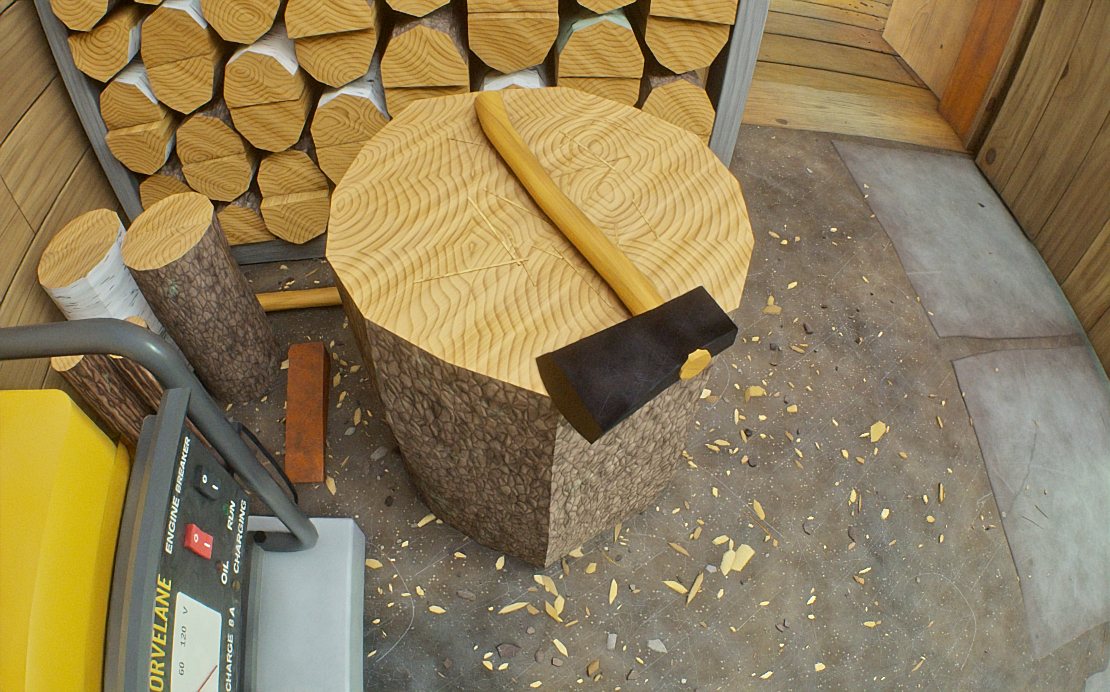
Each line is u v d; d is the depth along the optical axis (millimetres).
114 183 845
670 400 540
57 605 263
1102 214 890
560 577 756
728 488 829
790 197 1183
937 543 768
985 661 652
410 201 526
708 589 747
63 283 635
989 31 1147
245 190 907
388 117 835
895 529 785
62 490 291
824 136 1328
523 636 712
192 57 686
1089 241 946
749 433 875
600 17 719
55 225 730
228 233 971
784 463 849
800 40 1644
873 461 849
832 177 1235
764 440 871
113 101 710
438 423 539
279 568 678
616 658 697
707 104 832
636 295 440
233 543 467
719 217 522
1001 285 1074
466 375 439
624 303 454
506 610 729
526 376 427
